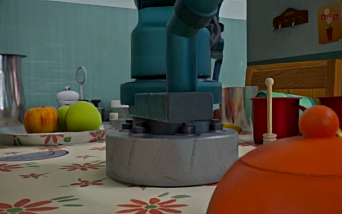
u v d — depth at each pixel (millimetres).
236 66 1558
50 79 1215
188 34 306
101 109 1122
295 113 651
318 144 142
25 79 1180
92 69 1278
